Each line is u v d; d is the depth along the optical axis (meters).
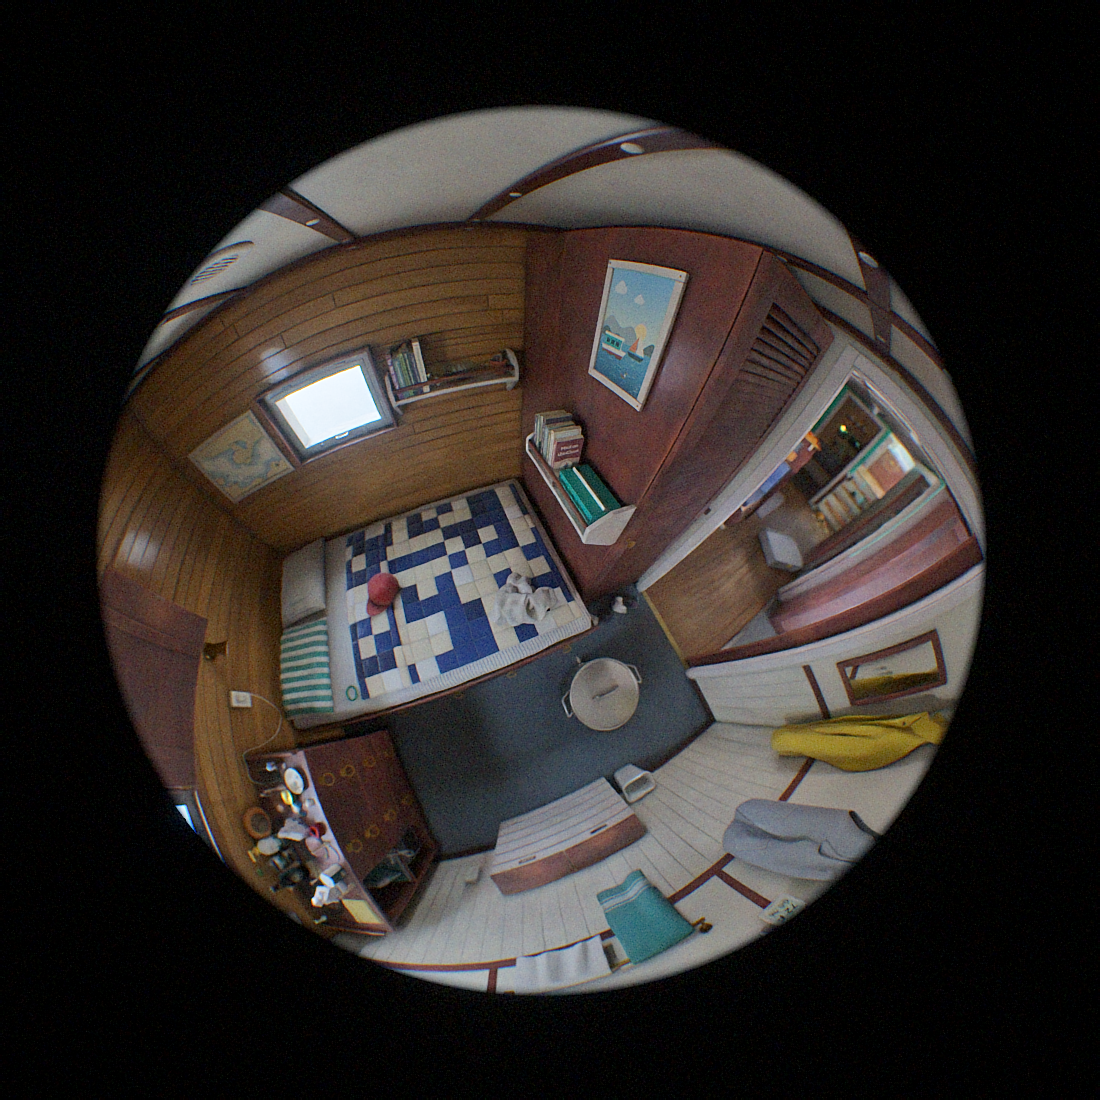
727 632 1.769
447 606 1.202
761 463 0.725
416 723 1.306
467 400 1.117
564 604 1.266
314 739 0.889
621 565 1.207
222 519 0.721
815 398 0.434
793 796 0.389
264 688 0.727
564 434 0.759
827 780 0.324
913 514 0.561
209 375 0.308
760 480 0.757
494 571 1.323
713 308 0.262
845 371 0.298
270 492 0.887
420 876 0.549
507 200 0.235
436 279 0.578
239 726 0.469
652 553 1.319
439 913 0.344
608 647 1.678
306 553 1.166
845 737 0.361
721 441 0.563
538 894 0.469
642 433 0.581
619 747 1.325
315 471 0.980
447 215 0.311
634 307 0.396
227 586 0.695
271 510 0.962
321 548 1.241
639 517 0.749
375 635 1.064
